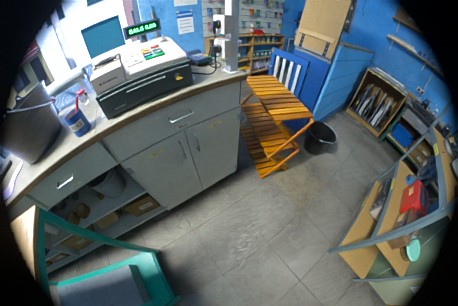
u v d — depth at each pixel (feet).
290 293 2.527
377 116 5.499
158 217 3.637
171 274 2.795
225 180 4.367
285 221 3.633
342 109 6.982
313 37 3.069
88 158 1.401
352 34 5.275
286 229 3.506
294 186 4.246
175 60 1.468
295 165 4.696
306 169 4.604
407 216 1.549
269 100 3.182
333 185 4.232
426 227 1.531
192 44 5.456
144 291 2.058
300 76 4.116
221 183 4.307
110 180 2.157
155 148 2.039
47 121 1.028
